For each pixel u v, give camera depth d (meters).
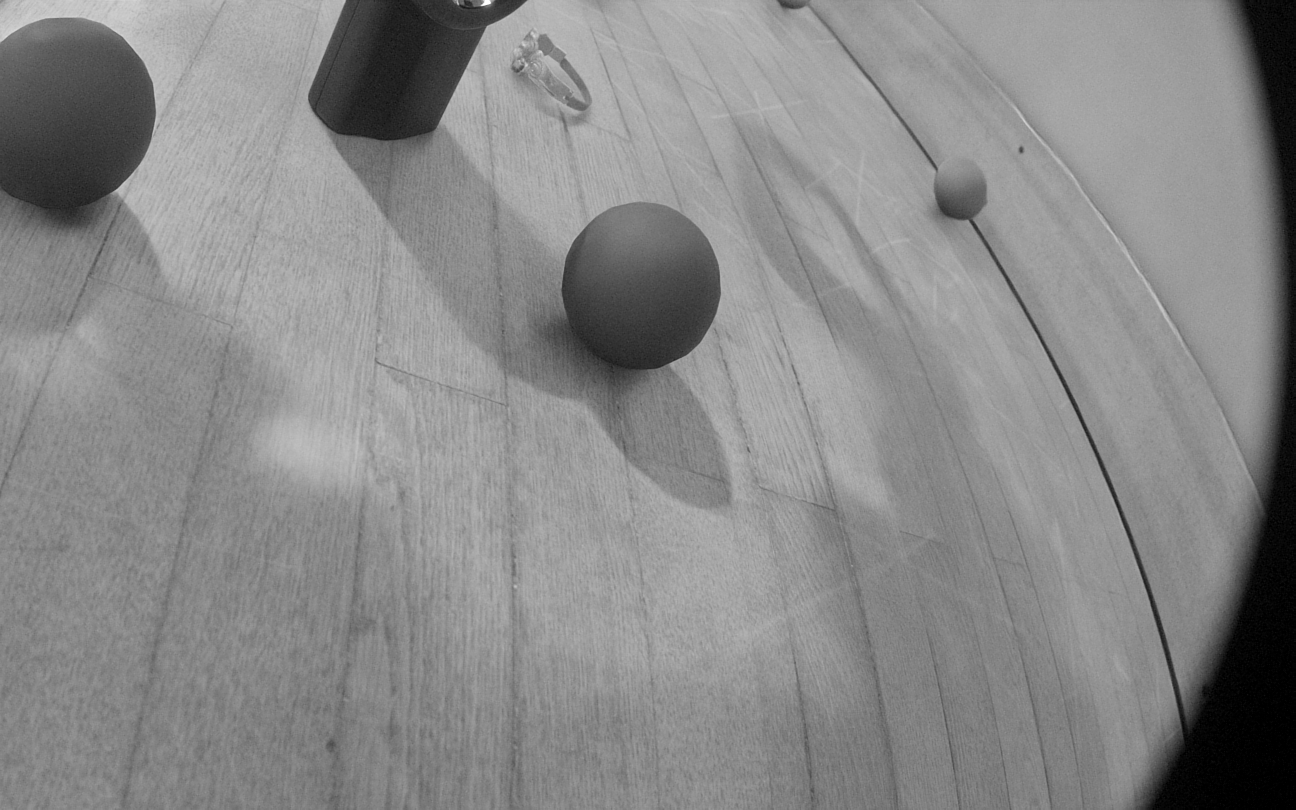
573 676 0.237
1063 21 0.683
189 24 0.420
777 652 0.266
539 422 0.308
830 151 0.673
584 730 0.225
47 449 0.233
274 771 0.191
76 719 0.184
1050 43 0.706
